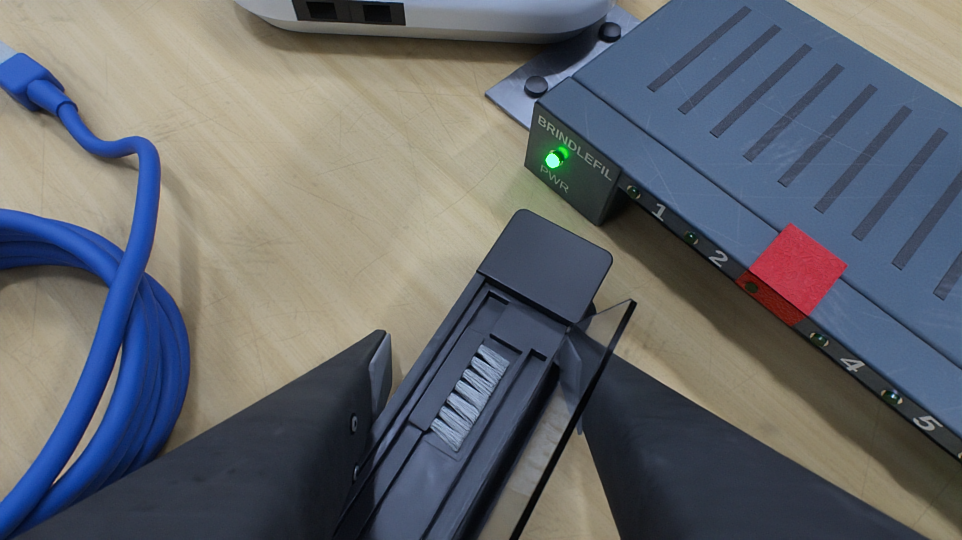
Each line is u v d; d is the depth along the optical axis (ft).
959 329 0.444
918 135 0.532
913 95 0.555
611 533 0.462
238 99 0.646
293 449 0.274
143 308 0.446
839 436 0.506
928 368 0.428
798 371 0.532
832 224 0.482
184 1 0.712
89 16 0.693
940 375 0.426
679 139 0.516
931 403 0.416
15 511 0.355
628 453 0.296
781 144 0.519
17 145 0.604
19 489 0.359
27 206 0.571
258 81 0.659
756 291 0.462
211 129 0.625
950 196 0.501
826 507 0.227
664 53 0.564
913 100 0.552
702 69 0.557
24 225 0.465
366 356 0.417
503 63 0.691
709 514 0.224
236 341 0.519
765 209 0.486
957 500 0.487
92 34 0.680
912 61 0.726
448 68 0.683
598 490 0.476
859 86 0.557
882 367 0.427
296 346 0.520
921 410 0.418
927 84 0.709
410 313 0.539
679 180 0.495
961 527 0.477
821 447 0.501
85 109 0.629
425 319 0.537
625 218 0.599
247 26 0.698
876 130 0.532
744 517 0.220
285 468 0.259
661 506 0.246
